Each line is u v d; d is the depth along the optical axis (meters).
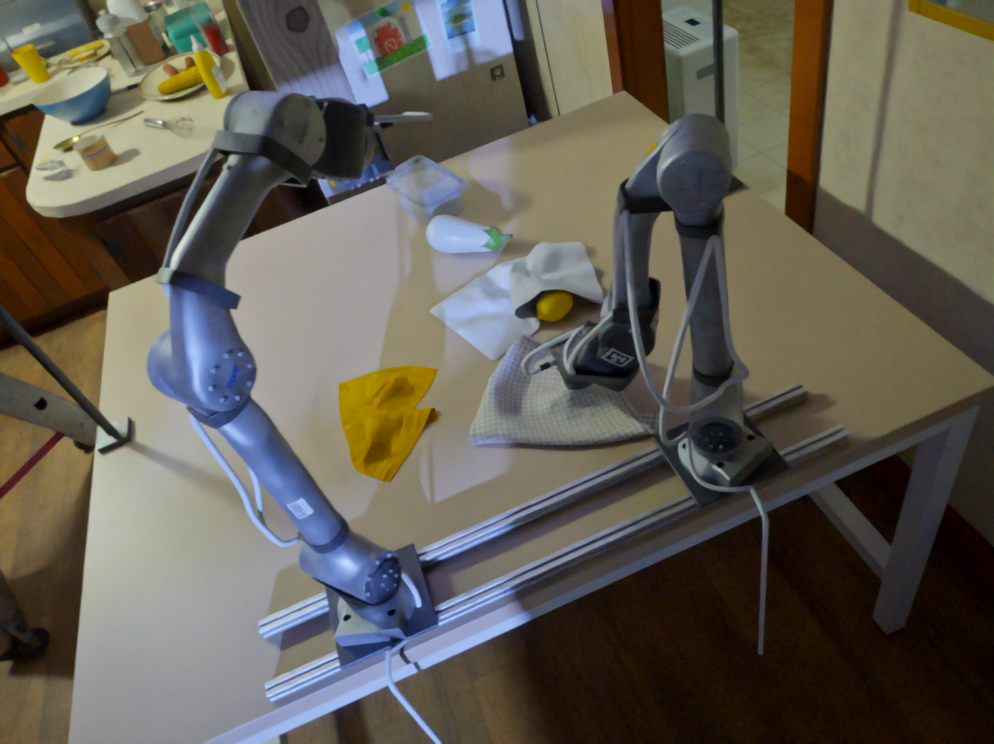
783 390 1.075
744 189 1.463
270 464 0.731
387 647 0.931
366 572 0.855
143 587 1.118
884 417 1.029
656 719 1.570
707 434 0.909
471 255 1.518
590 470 1.080
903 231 1.413
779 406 1.072
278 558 1.098
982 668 1.497
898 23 1.220
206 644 1.024
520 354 1.253
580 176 1.631
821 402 1.070
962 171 1.222
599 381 0.909
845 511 1.557
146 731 0.955
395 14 2.718
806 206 1.648
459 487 1.113
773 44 3.512
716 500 0.973
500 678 1.706
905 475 1.726
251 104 0.648
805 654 1.592
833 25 1.363
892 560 1.408
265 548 1.116
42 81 2.601
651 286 0.876
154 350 0.646
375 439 1.197
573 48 2.618
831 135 1.496
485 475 1.117
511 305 1.370
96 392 2.822
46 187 1.946
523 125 3.171
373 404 1.268
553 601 1.013
